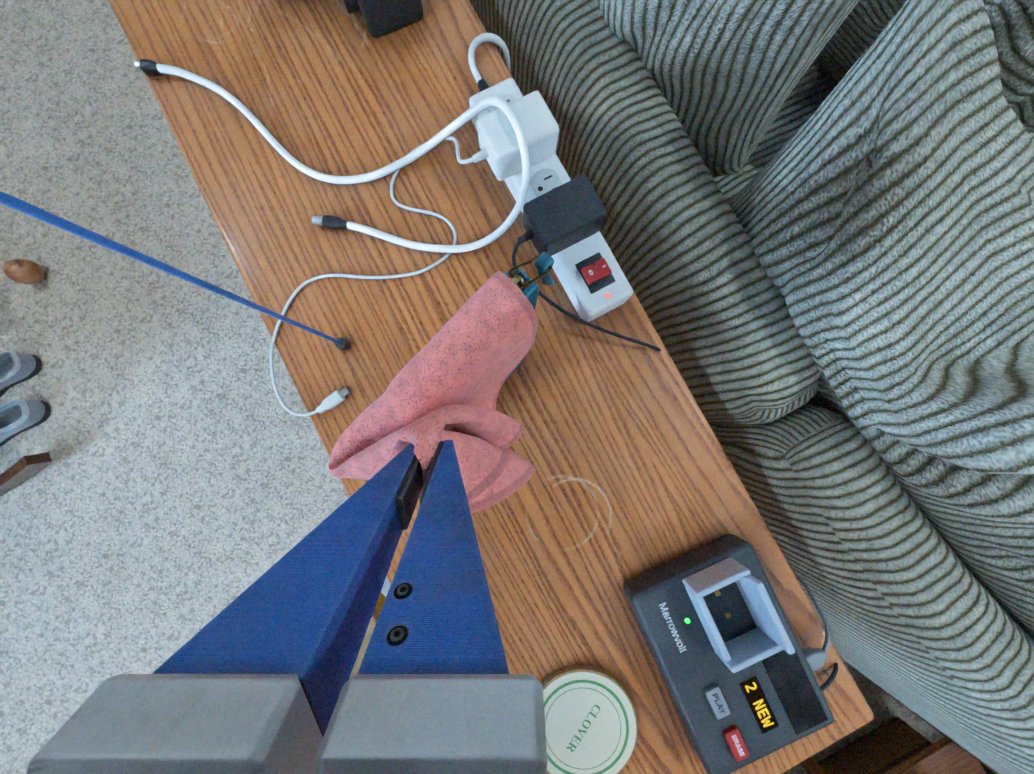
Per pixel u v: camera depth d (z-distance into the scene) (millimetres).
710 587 280
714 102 433
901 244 300
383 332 351
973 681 366
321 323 352
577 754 315
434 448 123
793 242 361
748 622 302
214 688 54
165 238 1103
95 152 1124
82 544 1033
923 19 251
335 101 370
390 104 369
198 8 377
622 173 418
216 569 1028
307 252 357
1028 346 329
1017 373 312
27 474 995
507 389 347
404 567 78
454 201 362
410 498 111
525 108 300
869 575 384
